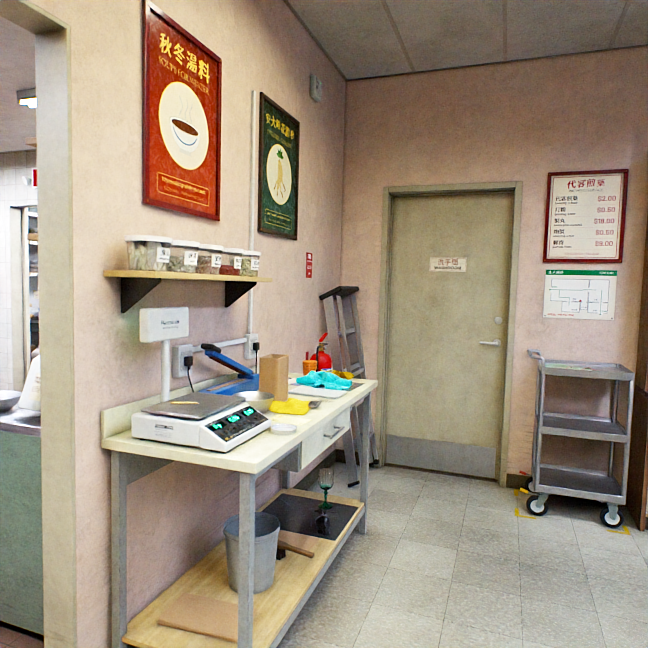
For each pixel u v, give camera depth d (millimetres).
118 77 1628
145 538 1868
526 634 2026
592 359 3313
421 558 2576
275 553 1994
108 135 1600
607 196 3222
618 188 3198
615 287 3239
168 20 1818
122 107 1651
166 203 1858
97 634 1664
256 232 2561
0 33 2561
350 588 2303
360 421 3825
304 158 3095
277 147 2723
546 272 3371
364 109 3726
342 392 2381
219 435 1529
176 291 1968
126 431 1713
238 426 1633
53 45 1452
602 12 2752
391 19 2876
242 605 1509
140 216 1757
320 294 3479
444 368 3727
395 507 3167
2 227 5036
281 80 2742
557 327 3373
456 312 3674
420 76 3575
